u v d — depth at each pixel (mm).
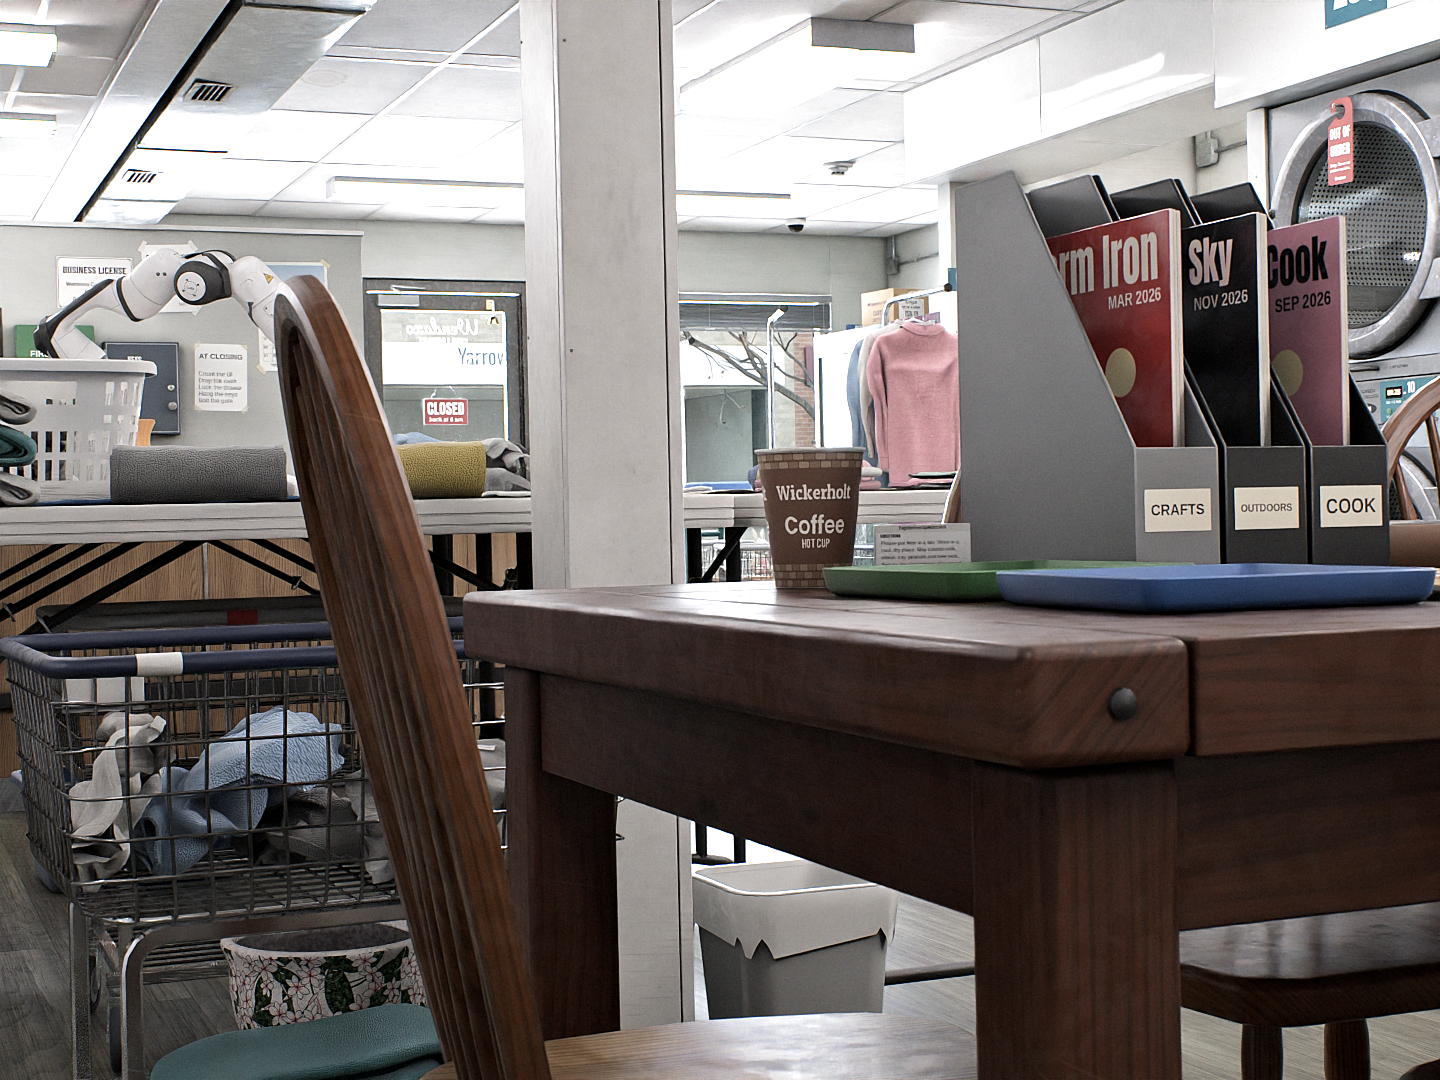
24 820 5915
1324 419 1606
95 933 3507
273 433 8874
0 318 8372
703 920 2935
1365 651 974
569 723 1589
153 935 2185
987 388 1673
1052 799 940
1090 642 923
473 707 2283
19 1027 3455
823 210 11842
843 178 10715
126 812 2281
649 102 2817
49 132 7775
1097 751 918
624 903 2802
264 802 2379
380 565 1132
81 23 6359
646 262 2815
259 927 2231
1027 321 1614
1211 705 941
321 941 3048
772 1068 1376
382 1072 2403
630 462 2806
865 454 8241
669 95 2828
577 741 1572
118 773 2288
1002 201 1644
